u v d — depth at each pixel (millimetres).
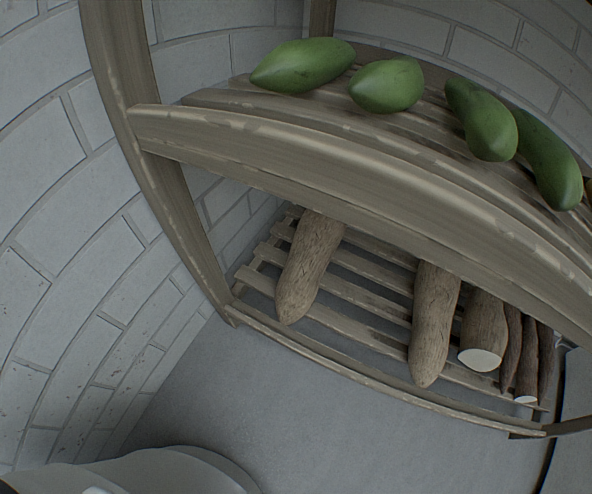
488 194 113
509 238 60
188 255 257
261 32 253
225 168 115
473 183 115
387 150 134
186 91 216
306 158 84
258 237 601
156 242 287
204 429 374
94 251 197
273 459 349
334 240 436
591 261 82
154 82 120
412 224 82
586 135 150
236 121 88
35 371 131
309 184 94
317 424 397
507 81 212
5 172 76
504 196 108
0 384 77
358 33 291
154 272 304
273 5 231
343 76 233
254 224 548
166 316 367
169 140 115
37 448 102
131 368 310
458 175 118
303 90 168
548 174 97
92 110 131
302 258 406
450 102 190
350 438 378
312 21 268
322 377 458
